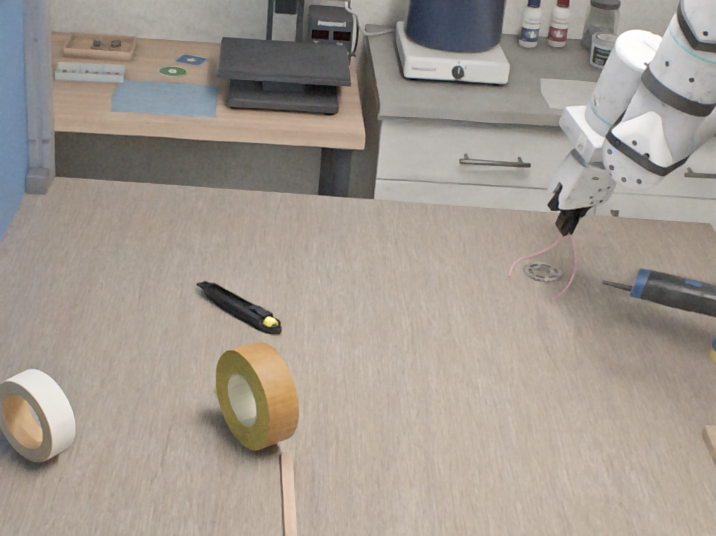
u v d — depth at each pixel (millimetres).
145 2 3251
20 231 2149
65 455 1630
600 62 3147
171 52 3204
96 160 3460
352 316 2003
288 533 1525
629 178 1762
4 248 2092
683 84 1649
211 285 2006
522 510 1617
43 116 2246
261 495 1596
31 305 1943
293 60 2957
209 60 3179
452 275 2153
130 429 1691
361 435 1727
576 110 1938
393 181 2948
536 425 1786
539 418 1802
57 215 2213
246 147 3467
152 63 3122
